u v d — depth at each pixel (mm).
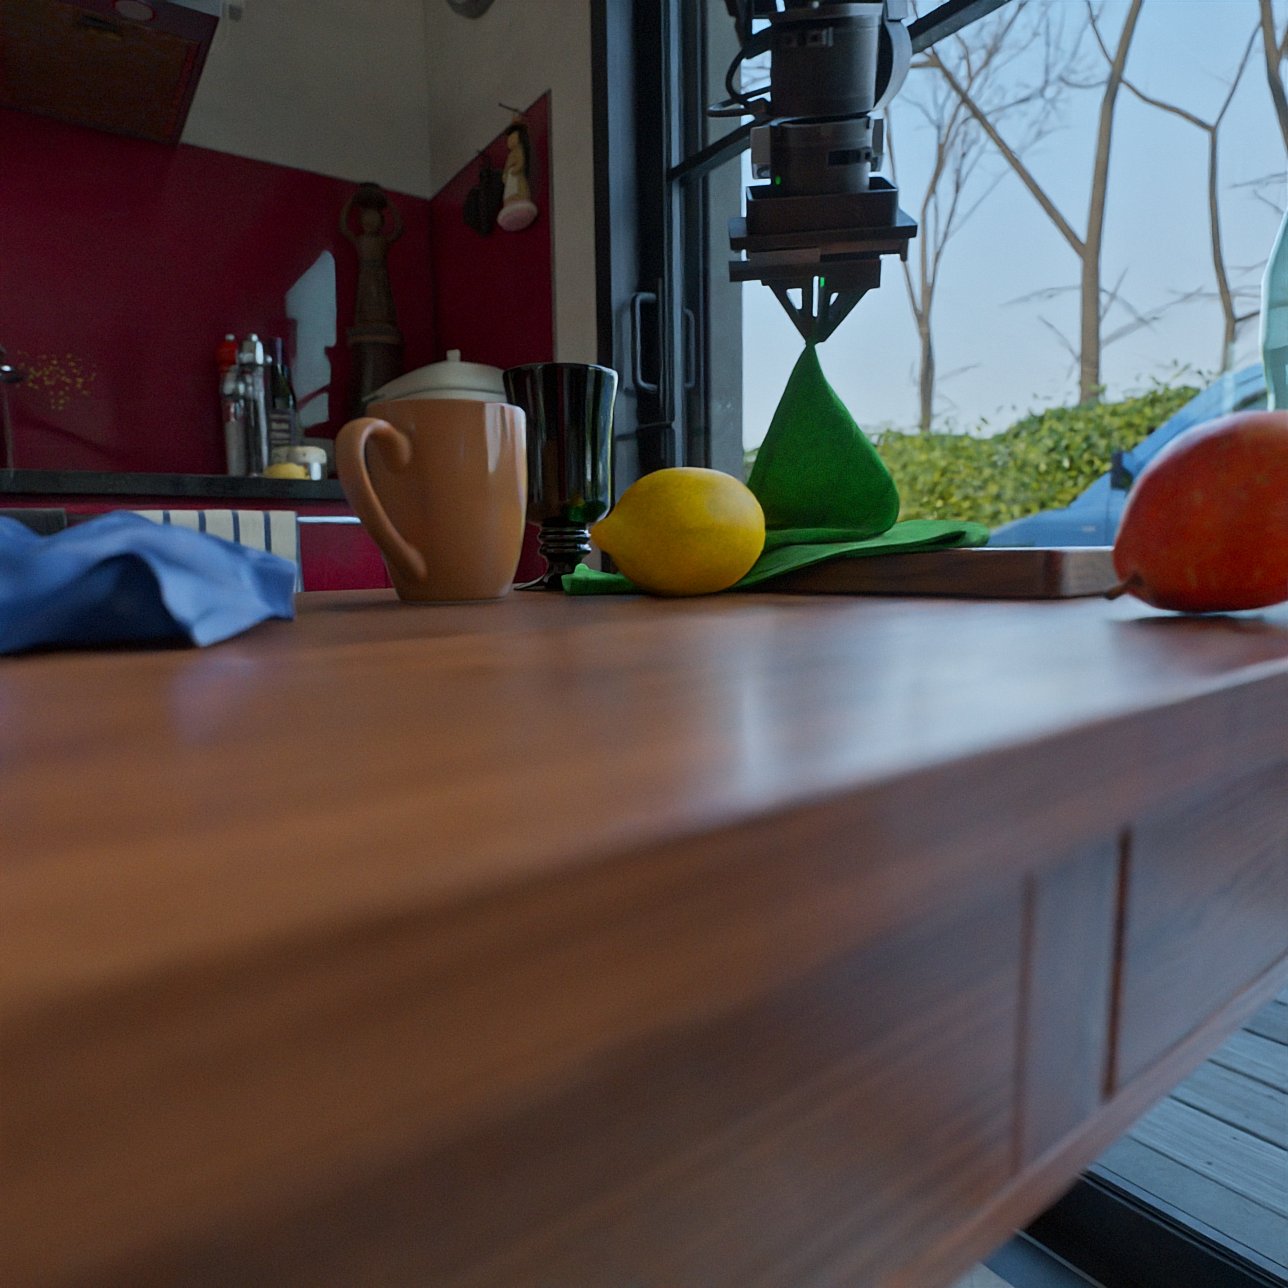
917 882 104
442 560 425
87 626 232
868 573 470
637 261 1400
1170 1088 227
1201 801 219
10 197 1491
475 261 1777
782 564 493
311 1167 62
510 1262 103
